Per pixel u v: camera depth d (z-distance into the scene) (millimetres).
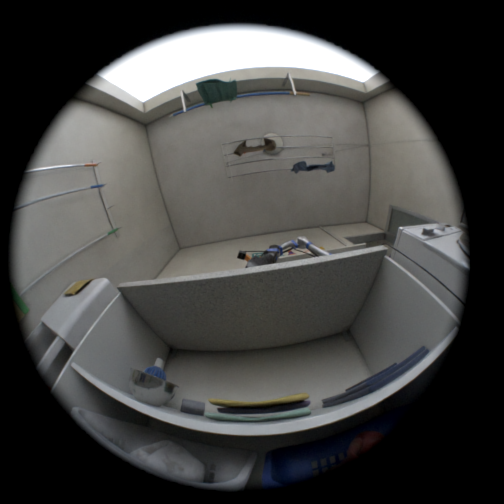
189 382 553
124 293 506
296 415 160
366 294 479
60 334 213
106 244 924
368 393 136
